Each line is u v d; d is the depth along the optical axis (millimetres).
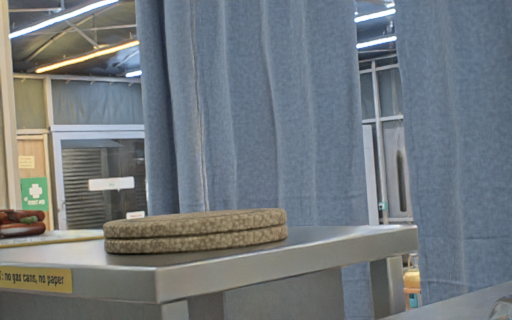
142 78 2317
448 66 1660
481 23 1634
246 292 622
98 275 551
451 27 1639
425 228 1730
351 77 1872
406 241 698
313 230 734
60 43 7018
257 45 2085
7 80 3207
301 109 1982
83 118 7687
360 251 652
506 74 1607
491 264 1622
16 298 823
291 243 608
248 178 2087
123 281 531
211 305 614
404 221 7979
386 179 8108
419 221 1734
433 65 1708
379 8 5692
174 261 534
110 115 7909
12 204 3169
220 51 2177
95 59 7434
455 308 622
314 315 675
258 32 2081
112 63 7858
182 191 2250
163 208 2310
